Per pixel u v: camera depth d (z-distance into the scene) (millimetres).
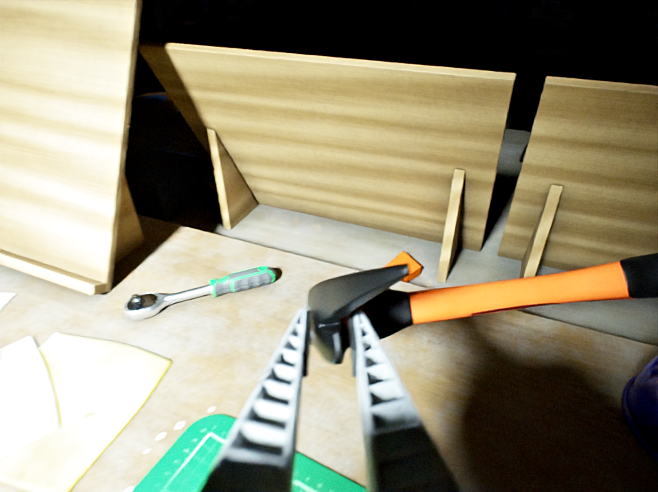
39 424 372
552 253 607
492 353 434
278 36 4160
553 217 539
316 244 694
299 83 490
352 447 356
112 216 494
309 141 578
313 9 3865
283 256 568
